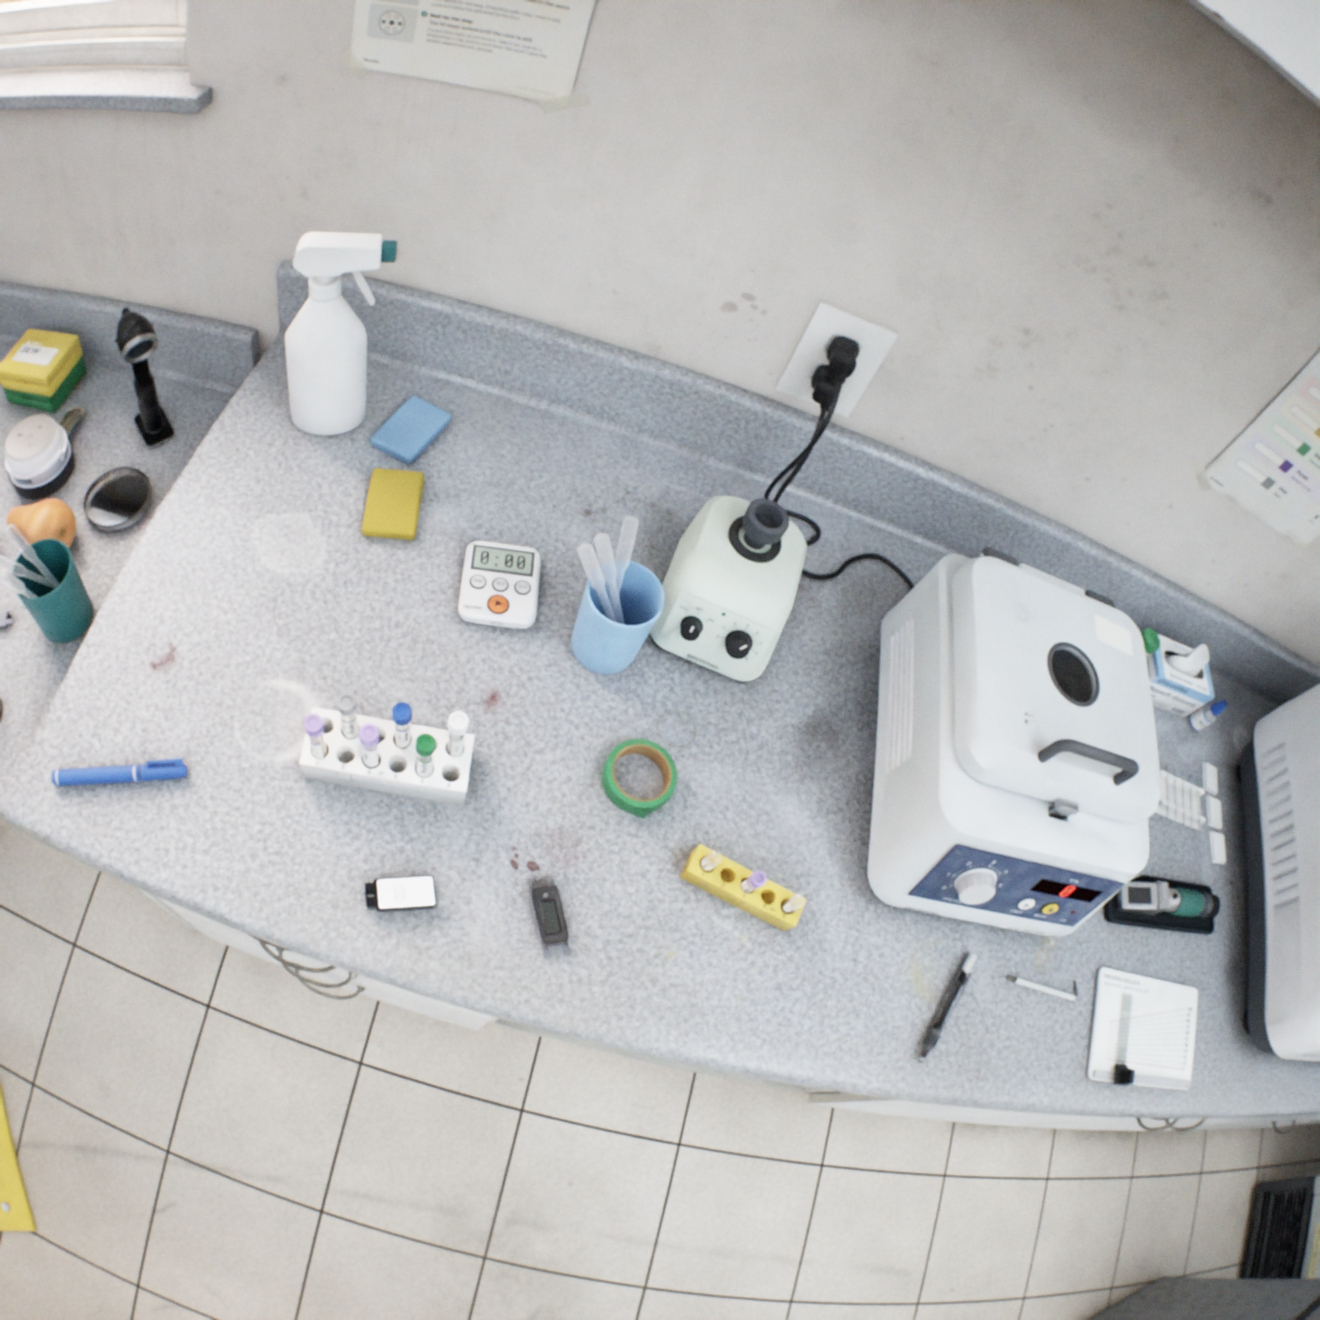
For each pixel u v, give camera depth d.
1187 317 0.639
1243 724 1.012
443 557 0.814
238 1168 1.207
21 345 0.867
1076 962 0.776
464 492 0.855
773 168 0.649
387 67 0.607
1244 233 0.538
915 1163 1.486
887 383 0.828
